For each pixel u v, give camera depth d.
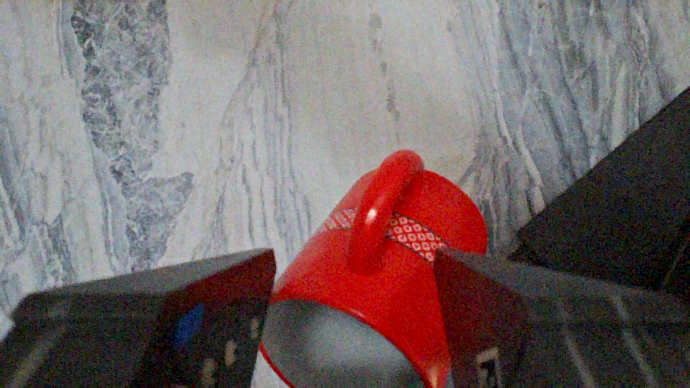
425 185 0.201
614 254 0.265
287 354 0.198
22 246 0.283
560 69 0.296
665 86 0.297
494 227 0.291
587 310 0.070
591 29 0.297
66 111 0.286
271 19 0.292
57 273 0.283
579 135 0.294
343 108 0.291
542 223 0.265
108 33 0.289
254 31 0.291
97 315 0.072
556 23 0.297
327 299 0.147
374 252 0.147
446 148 0.292
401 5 0.294
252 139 0.289
